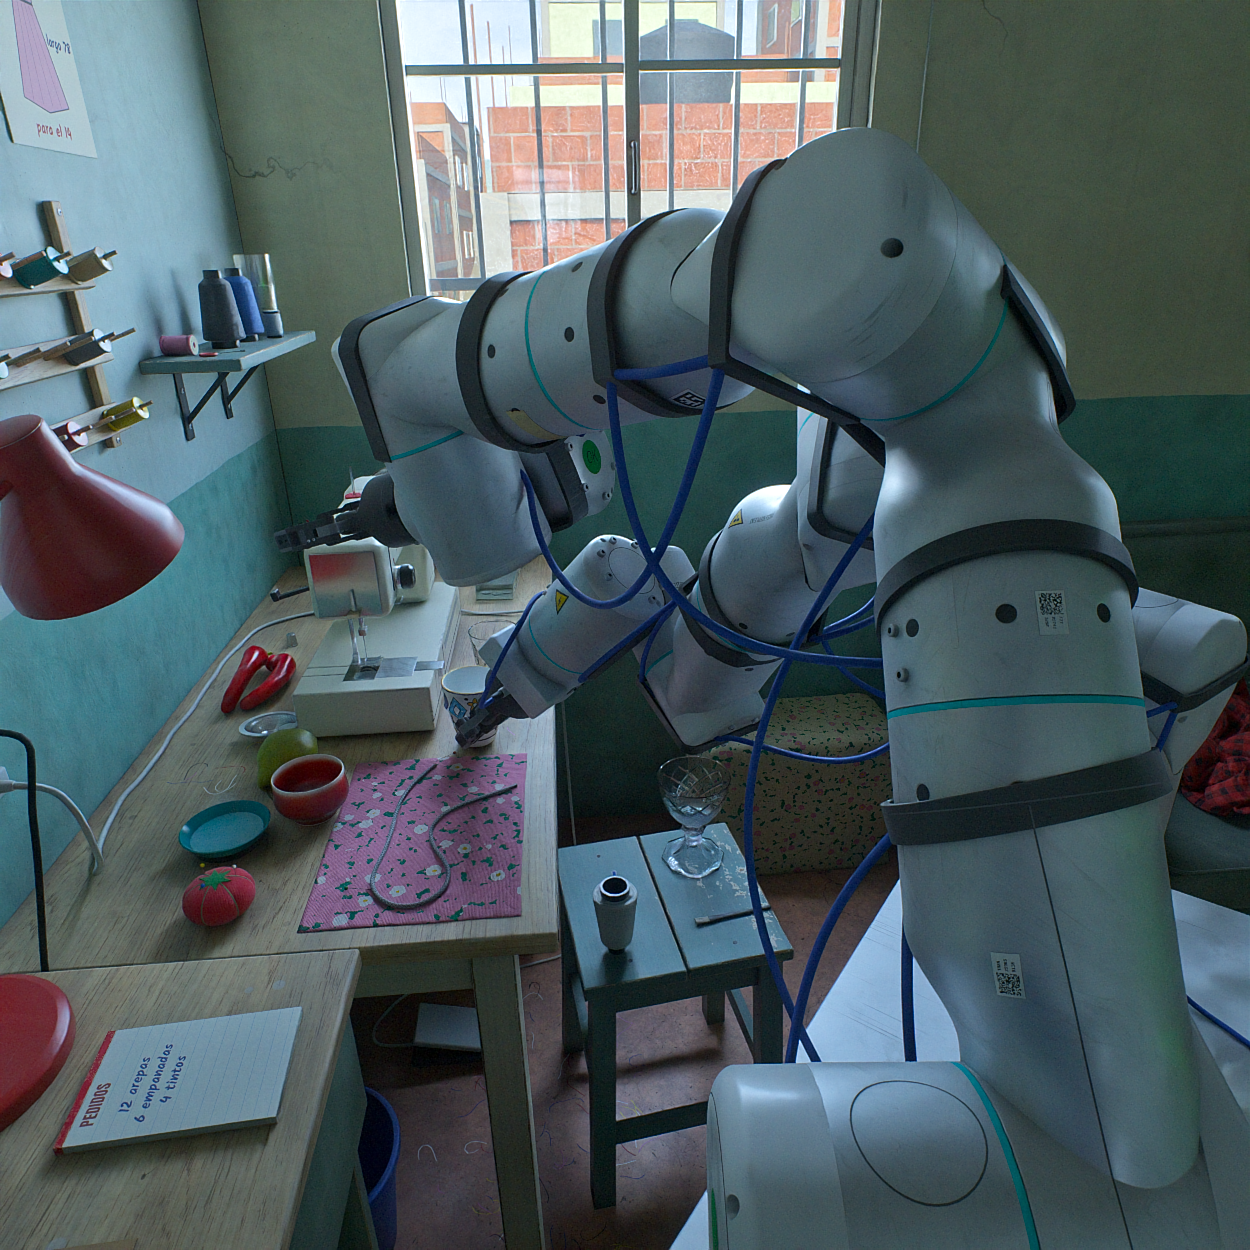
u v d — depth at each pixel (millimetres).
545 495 726
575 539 1903
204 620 1371
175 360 1189
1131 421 1896
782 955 1197
